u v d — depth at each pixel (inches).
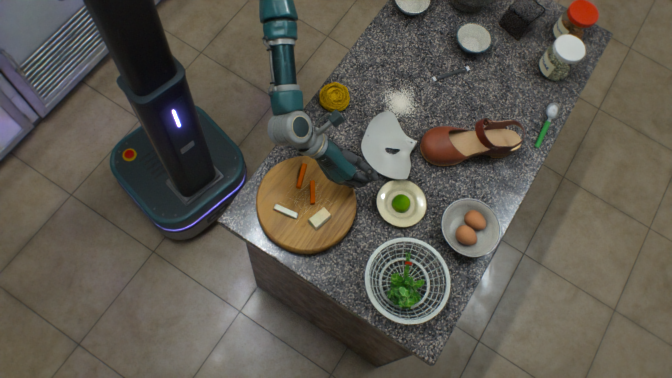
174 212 75.34
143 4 42.64
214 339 78.83
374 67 59.73
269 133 45.23
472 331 82.36
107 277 80.71
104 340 77.53
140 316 79.12
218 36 97.41
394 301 48.94
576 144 95.59
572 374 81.31
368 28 61.53
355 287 50.85
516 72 61.07
